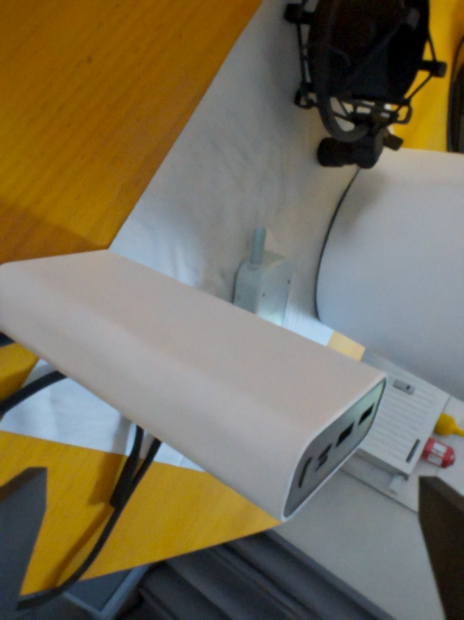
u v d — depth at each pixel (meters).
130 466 0.330
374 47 0.281
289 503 0.141
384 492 2.331
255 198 0.348
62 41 0.194
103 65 0.213
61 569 0.325
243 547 2.111
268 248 0.390
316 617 2.023
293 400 0.148
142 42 0.225
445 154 0.469
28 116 0.195
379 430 2.382
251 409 0.142
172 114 0.256
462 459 2.362
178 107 0.258
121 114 0.230
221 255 0.340
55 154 0.210
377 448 2.337
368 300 0.454
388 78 0.333
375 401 0.182
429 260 0.412
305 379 0.161
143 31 0.223
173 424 0.154
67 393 0.268
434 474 2.347
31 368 0.242
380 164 0.469
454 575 0.096
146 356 0.161
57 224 0.224
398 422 2.393
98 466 0.316
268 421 0.138
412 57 0.326
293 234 0.416
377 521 2.283
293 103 0.342
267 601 2.092
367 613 1.999
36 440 0.263
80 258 0.231
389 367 2.573
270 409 0.141
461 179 0.425
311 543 2.281
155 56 0.234
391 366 2.580
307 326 0.521
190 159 0.278
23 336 0.196
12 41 0.179
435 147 0.662
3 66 0.180
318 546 2.267
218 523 0.525
